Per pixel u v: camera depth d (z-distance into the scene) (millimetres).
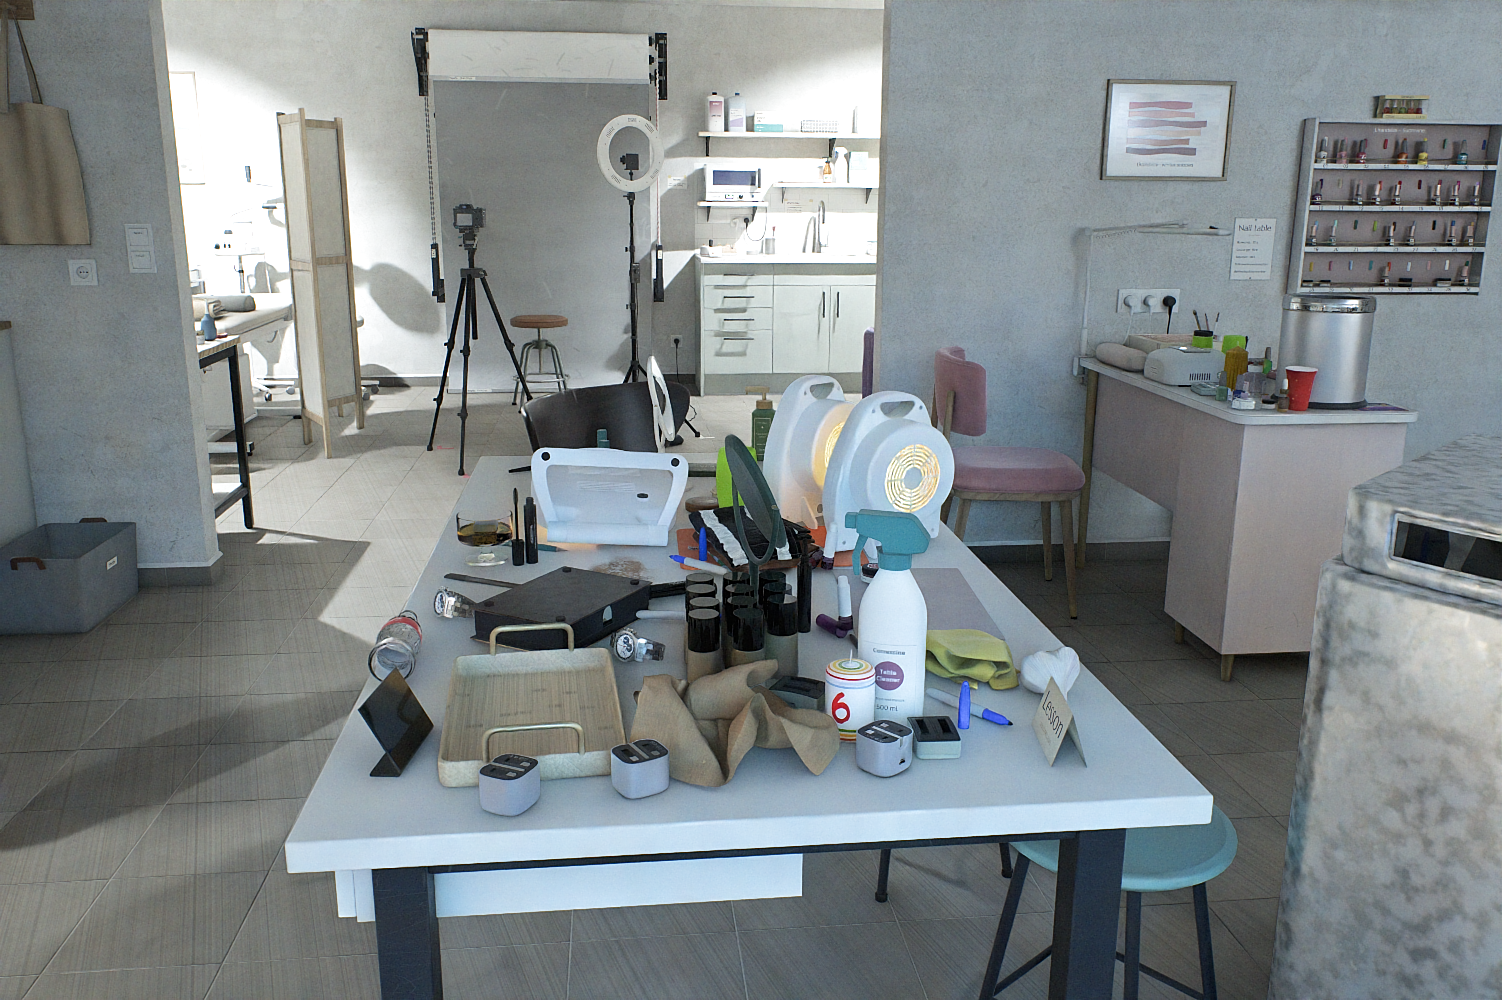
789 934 2216
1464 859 1362
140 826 2574
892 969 2118
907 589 1261
